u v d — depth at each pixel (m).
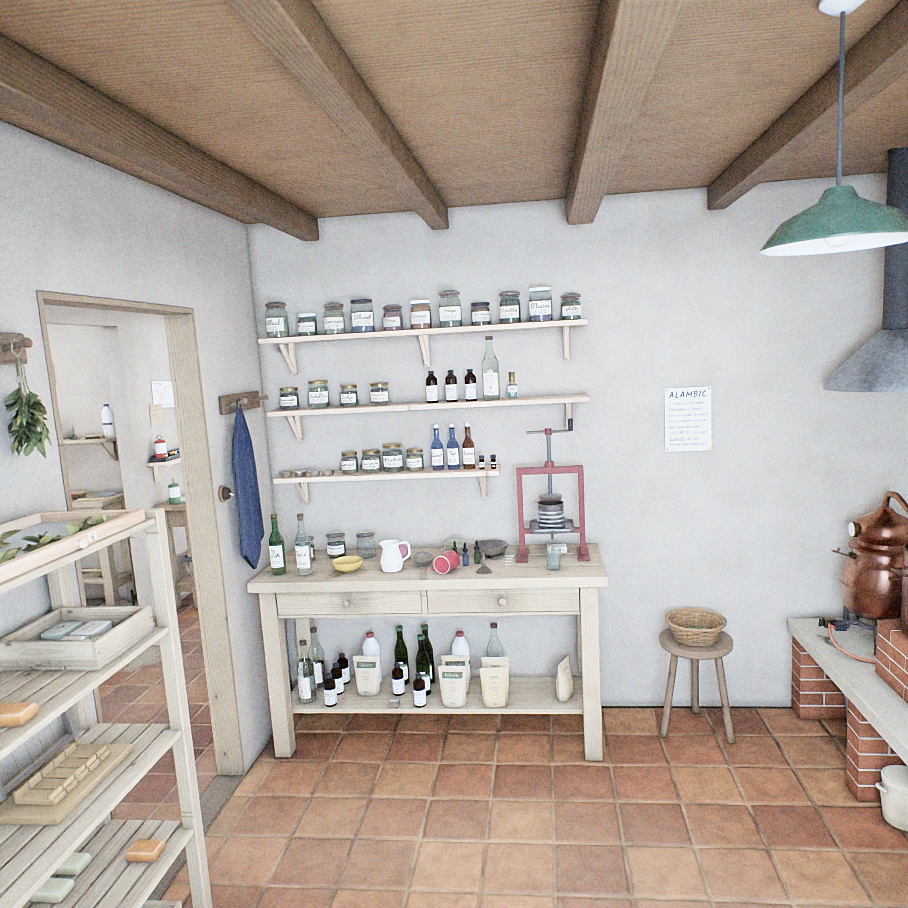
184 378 2.868
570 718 3.453
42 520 1.862
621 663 3.532
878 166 2.936
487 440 3.431
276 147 2.215
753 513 3.347
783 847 2.508
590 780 2.951
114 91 1.702
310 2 1.317
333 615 3.126
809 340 3.199
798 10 1.479
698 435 3.313
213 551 2.972
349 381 3.460
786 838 2.547
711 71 1.790
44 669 1.673
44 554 1.474
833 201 1.441
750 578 3.396
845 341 3.183
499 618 3.565
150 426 5.226
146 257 2.512
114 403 4.958
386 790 2.963
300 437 3.499
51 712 1.463
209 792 3.011
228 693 3.069
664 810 2.737
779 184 3.111
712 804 2.758
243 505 3.099
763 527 3.352
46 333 1.984
